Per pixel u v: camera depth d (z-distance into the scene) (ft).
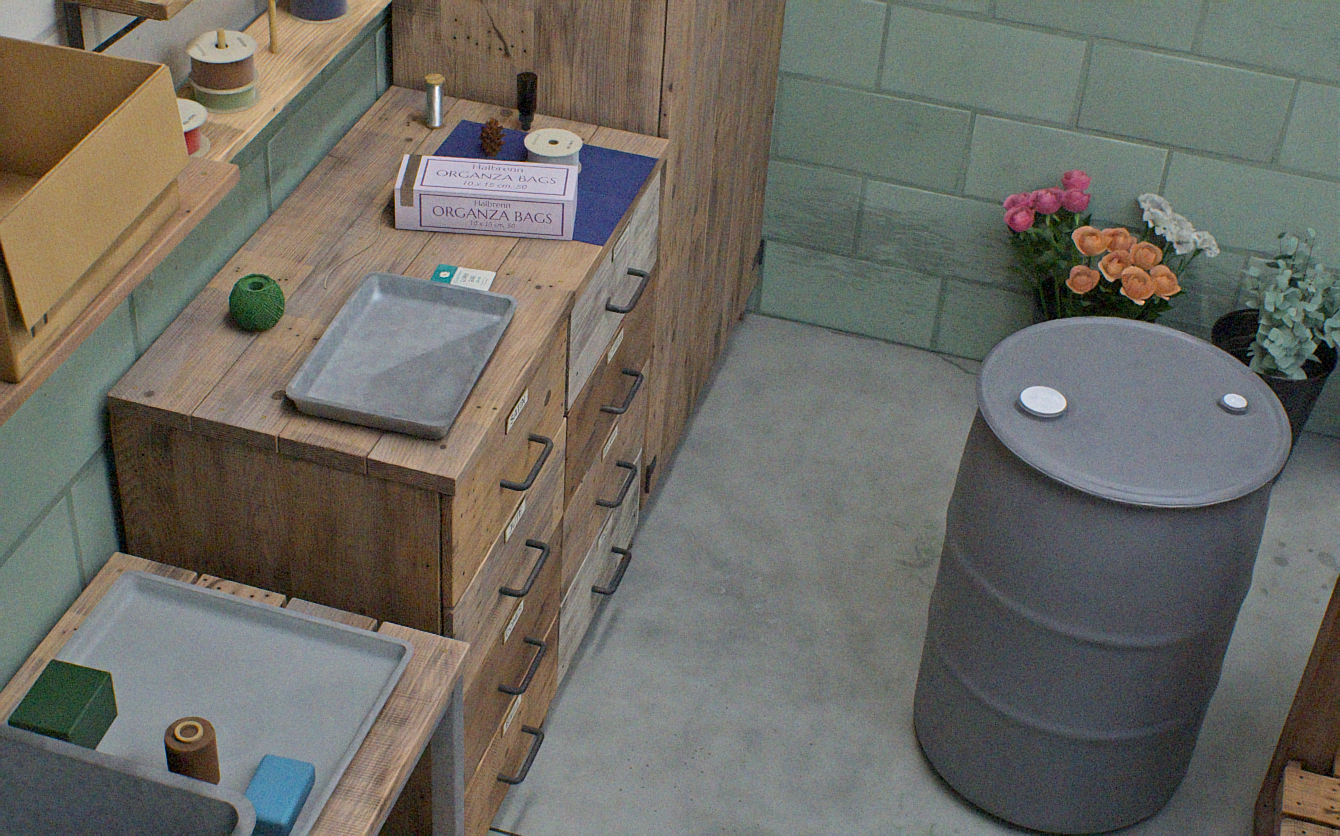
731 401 13.312
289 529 8.256
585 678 11.078
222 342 8.463
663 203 10.457
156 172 6.380
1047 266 12.583
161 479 8.314
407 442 7.970
